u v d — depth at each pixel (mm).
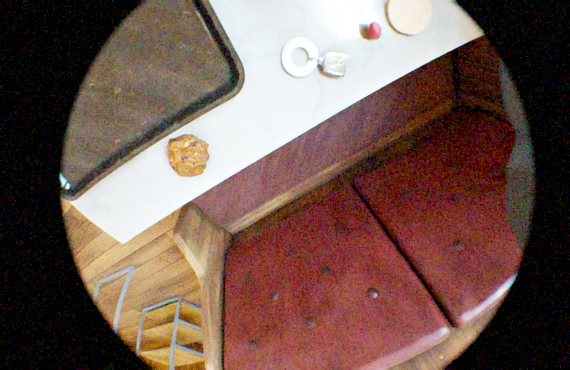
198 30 256
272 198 800
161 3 225
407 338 343
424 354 348
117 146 311
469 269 370
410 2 283
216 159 369
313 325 440
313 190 857
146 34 241
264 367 414
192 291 1780
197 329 1746
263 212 868
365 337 378
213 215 776
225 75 295
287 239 656
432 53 344
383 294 420
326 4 274
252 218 873
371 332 379
